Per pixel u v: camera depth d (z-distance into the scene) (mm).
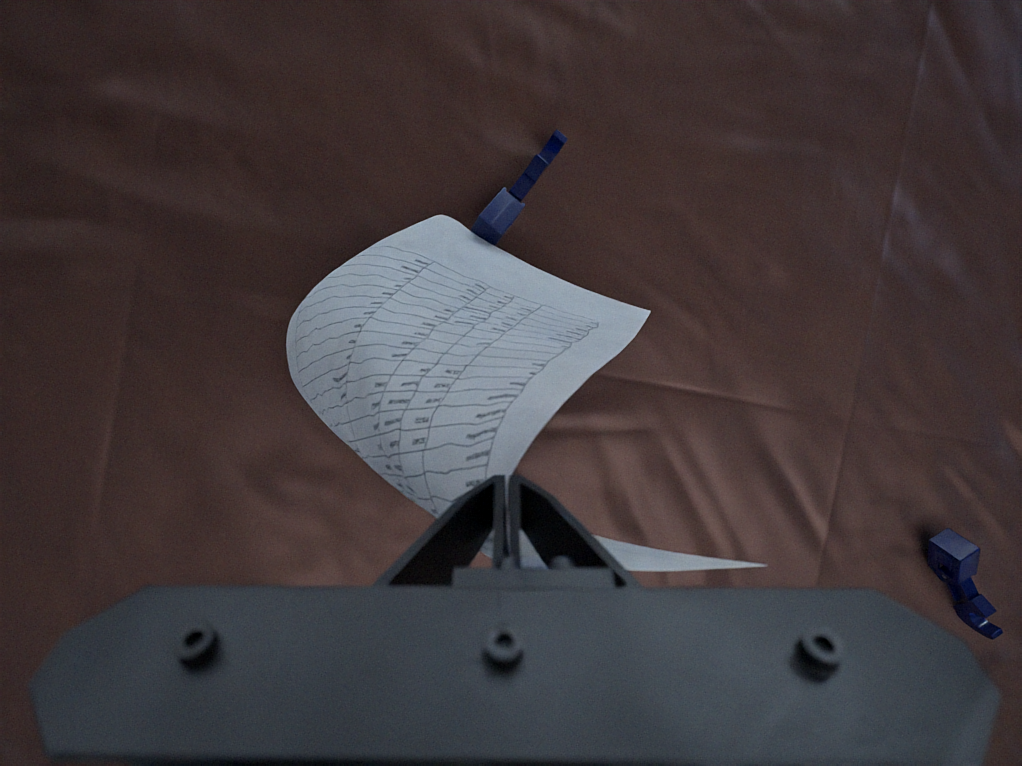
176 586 75
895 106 377
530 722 60
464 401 189
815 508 387
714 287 369
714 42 360
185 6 321
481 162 346
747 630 68
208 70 325
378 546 352
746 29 362
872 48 373
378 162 339
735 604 71
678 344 368
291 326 317
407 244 303
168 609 72
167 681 64
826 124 372
